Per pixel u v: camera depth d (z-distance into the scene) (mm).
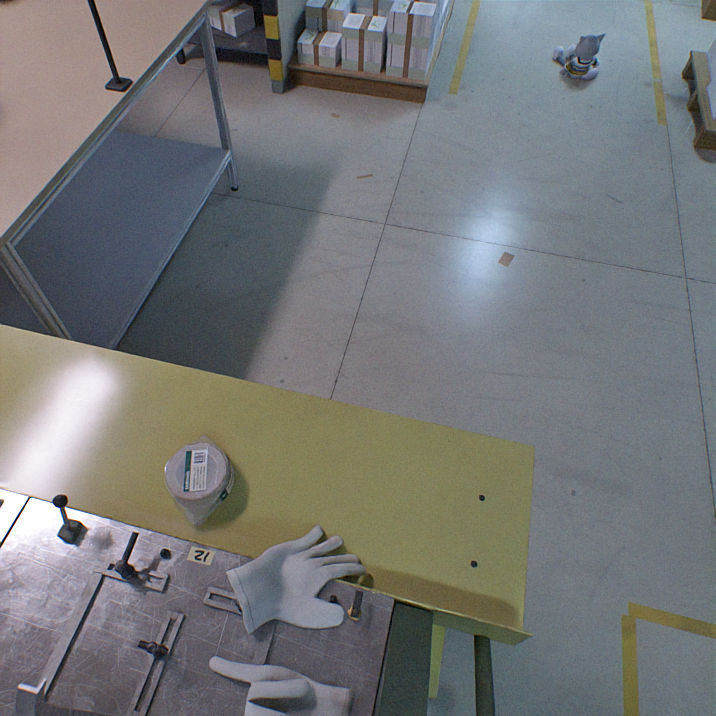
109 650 822
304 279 2371
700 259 2442
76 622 838
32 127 1580
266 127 2990
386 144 2908
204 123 3009
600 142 2922
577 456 1912
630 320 2249
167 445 1076
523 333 2211
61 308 1981
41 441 1080
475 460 1060
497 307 2286
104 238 2181
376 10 3150
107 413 1116
